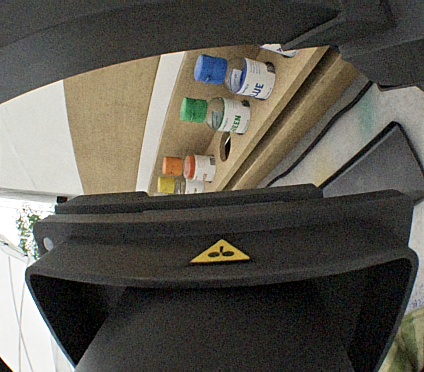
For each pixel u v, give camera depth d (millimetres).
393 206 53
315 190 70
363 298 57
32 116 520
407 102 230
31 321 2193
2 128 517
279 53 222
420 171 204
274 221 55
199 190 412
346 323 59
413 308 191
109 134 340
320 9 51
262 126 251
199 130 365
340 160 336
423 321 168
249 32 64
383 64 87
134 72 258
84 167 399
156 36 53
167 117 332
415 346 166
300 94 231
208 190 388
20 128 541
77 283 60
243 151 285
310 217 54
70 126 308
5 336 1597
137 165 419
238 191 76
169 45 62
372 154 280
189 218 56
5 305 1692
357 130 307
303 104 229
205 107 265
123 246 51
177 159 358
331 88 319
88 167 401
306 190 71
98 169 411
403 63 79
